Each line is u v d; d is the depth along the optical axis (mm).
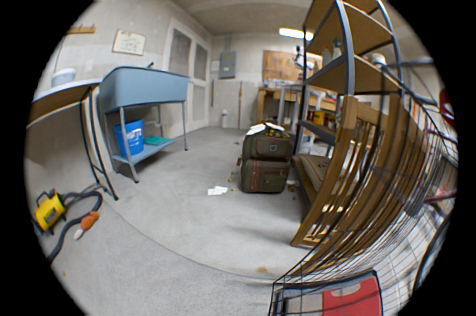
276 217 626
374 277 149
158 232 460
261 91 1980
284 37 1758
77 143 412
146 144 1041
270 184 758
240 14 1180
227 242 480
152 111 1313
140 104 678
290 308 183
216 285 297
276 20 1253
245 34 1891
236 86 2513
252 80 2387
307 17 429
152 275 265
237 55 2179
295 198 745
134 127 734
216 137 2037
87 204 403
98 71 394
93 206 420
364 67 235
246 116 2764
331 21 242
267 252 439
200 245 449
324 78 583
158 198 670
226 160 1248
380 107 69
